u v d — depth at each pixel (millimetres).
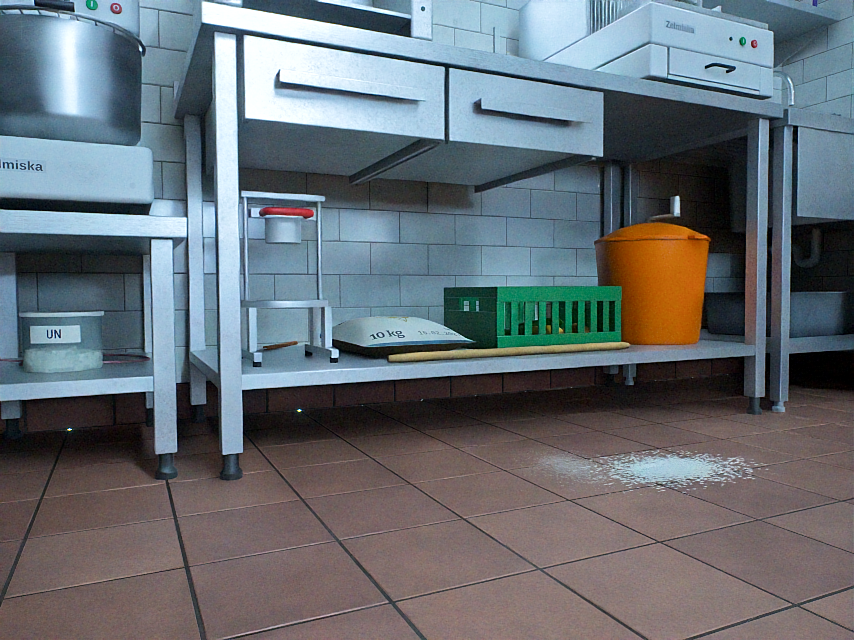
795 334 2103
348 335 1628
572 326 1757
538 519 1006
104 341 1727
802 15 2495
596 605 732
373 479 1227
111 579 805
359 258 2024
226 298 1211
